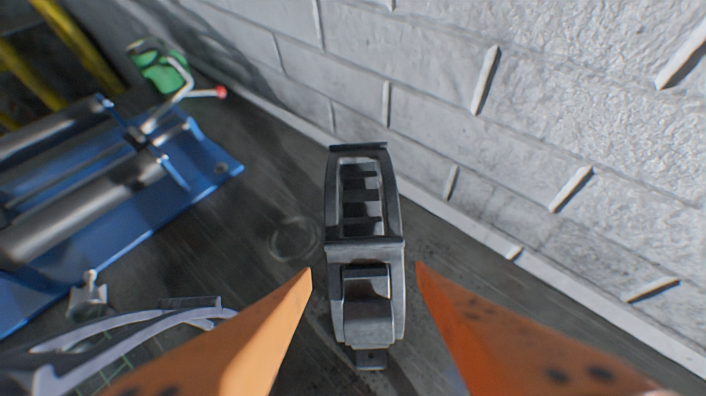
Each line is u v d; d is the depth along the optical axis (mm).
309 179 517
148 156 435
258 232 457
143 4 759
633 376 56
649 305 307
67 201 389
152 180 446
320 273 411
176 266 430
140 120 636
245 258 431
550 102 246
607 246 296
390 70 342
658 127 209
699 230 232
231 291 402
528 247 373
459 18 253
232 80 680
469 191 381
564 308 365
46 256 444
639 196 246
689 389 310
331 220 209
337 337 236
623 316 339
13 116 2143
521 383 58
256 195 502
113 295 409
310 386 331
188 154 562
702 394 306
